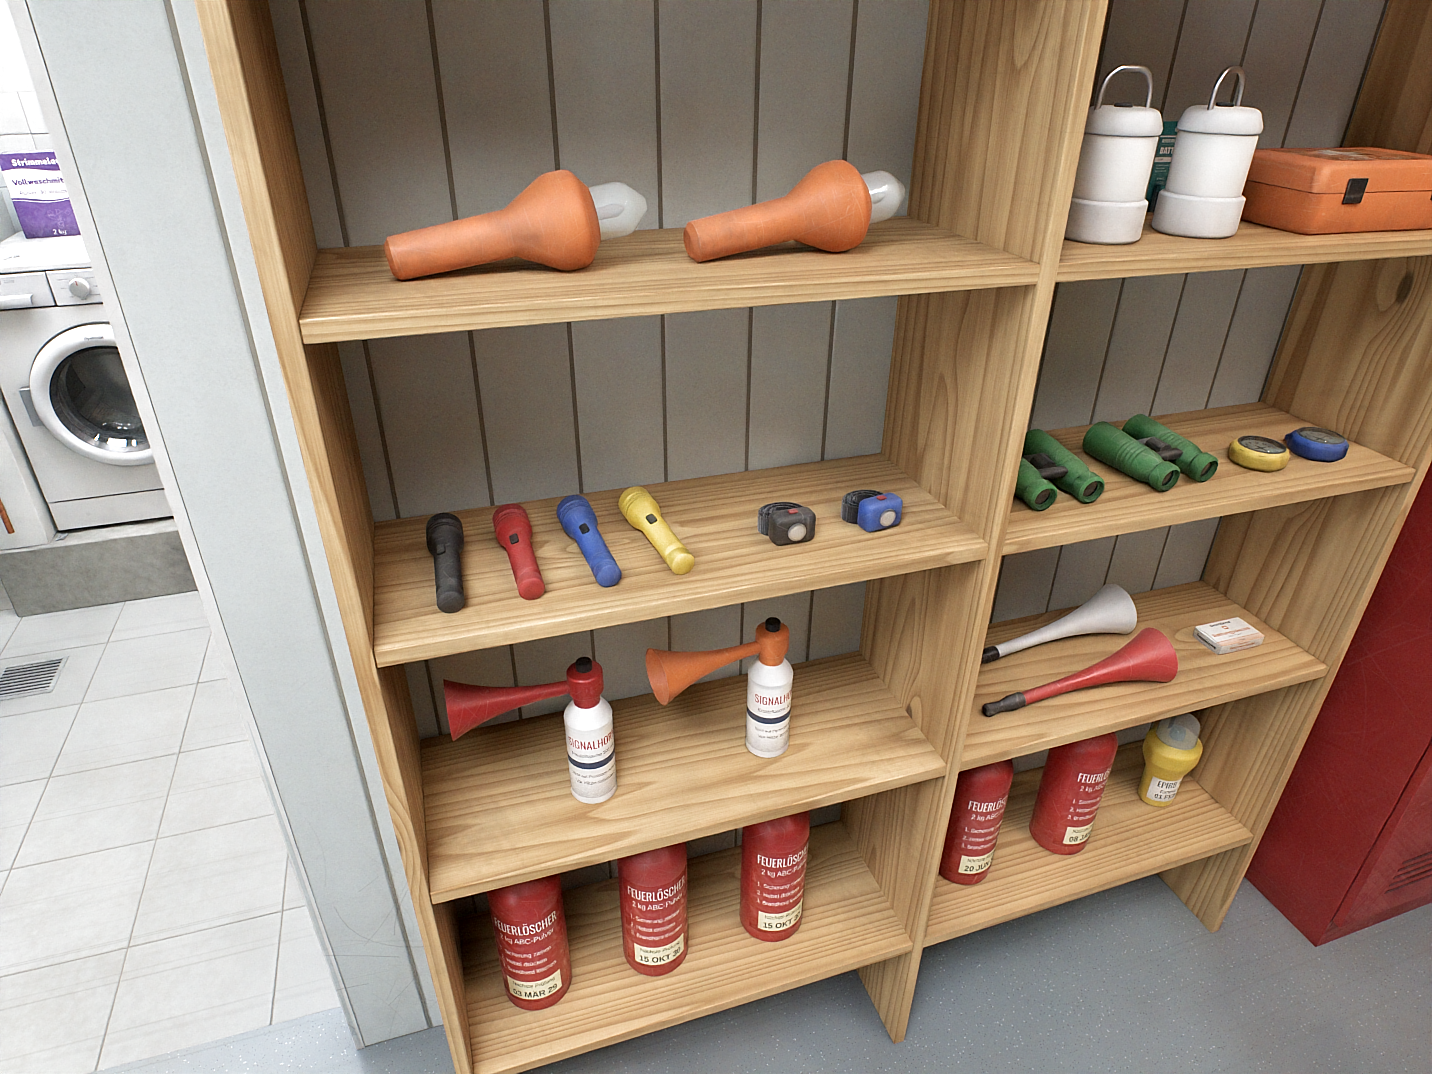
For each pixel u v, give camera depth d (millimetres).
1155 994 1766
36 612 2859
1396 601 1587
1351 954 1842
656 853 1345
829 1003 1747
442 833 1197
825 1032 1696
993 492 1101
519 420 1167
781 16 1031
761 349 1228
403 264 842
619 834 1199
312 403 781
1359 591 1458
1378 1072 1628
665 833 1202
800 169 1124
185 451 1053
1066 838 1666
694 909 1585
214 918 1897
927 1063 1645
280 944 1845
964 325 1106
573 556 1094
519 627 966
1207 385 1527
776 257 967
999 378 1054
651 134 1048
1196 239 1084
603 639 1379
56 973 1777
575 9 961
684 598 1017
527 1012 1414
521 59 968
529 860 1160
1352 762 1716
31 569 2790
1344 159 1122
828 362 1272
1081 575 1657
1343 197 1098
